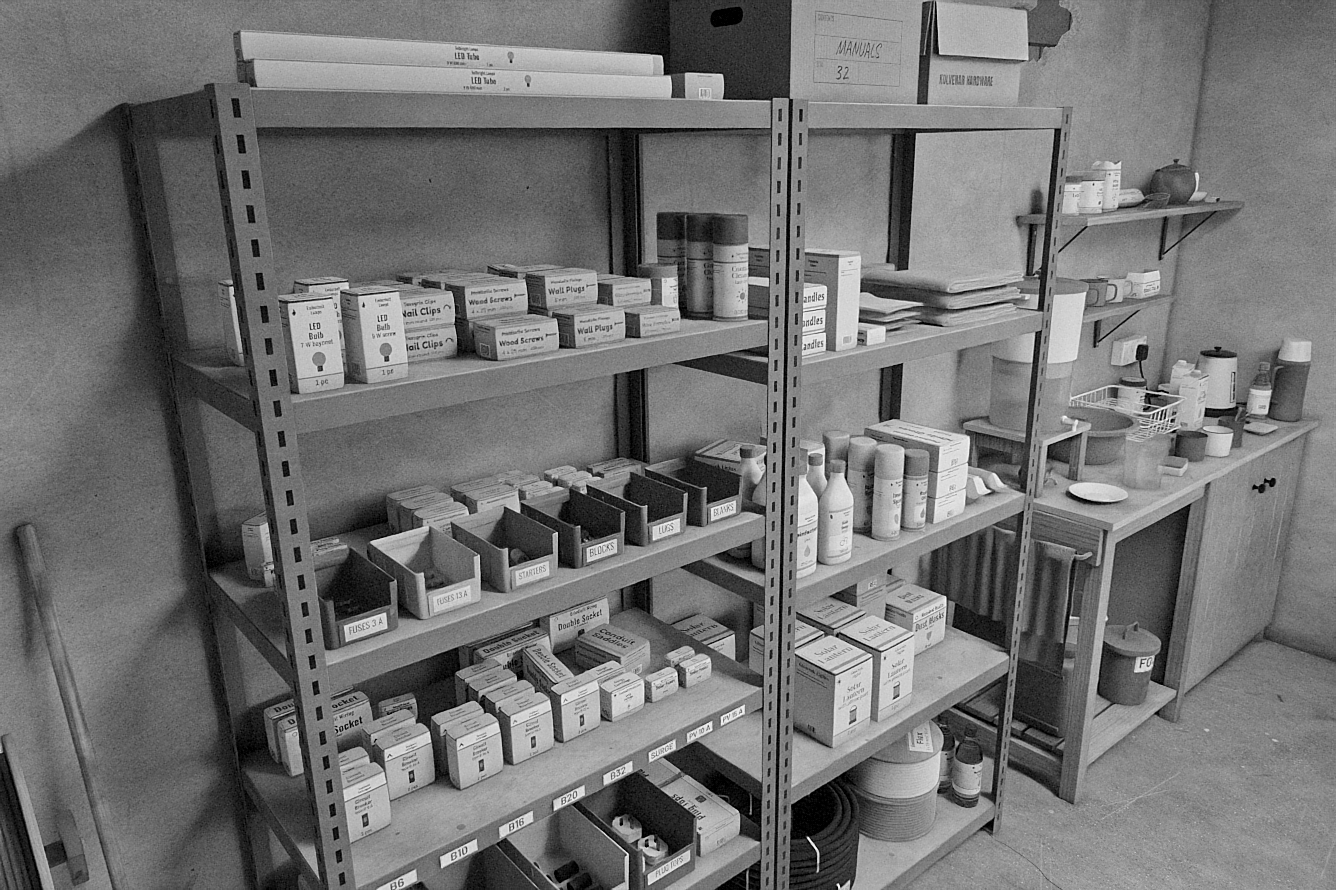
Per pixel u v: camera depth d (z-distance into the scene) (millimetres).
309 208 1581
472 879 1849
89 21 1339
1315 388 3391
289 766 1628
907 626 2492
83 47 1341
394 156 1652
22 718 1471
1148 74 3227
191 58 1427
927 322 2116
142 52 1387
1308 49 3211
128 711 1568
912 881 2503
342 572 1468
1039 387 2305
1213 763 2956
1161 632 3194
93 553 1484
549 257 1892
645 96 1440
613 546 1591
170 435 1520
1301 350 3303
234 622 1483
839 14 1720
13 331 1358
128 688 1560
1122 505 2620
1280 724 3146
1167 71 3304
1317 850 2586
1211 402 3438
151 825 1631
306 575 1230
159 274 1453
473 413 1858
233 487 1599
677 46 1857
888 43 1827
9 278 1342
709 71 1809
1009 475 2877
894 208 2519
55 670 1422
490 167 1771
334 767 1315
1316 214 3286
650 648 2037
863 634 2249
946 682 2394
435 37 1654
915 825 2501
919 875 2523
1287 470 3381
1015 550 2471
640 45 1923
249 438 1599
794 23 1651
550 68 1382
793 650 1911
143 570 1539
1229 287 3540
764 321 1669
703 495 1702
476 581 1437
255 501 1627
